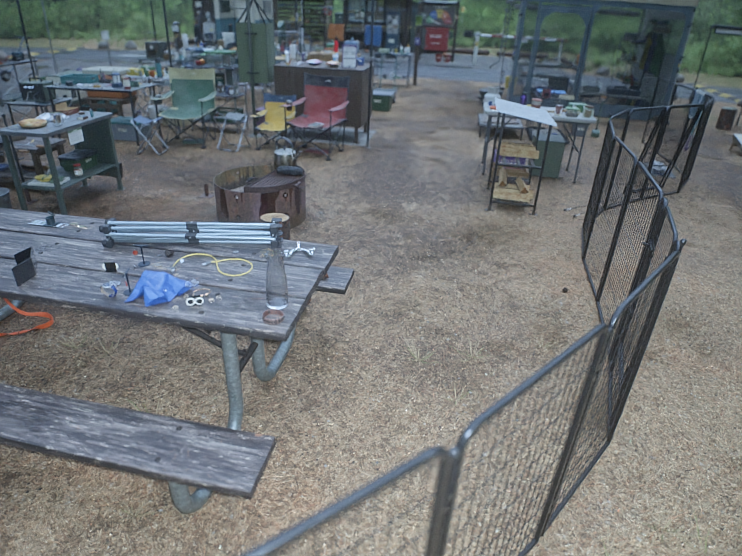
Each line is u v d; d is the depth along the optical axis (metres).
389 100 9.132
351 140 7.181
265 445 1.659
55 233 2.312
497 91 9.500
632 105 9.437
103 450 1.607
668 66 9.571
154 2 25.754
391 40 18.231
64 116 4.451
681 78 16.167
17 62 8.954
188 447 1.637
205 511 1.923
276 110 6.740
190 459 1.594
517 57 9.444
